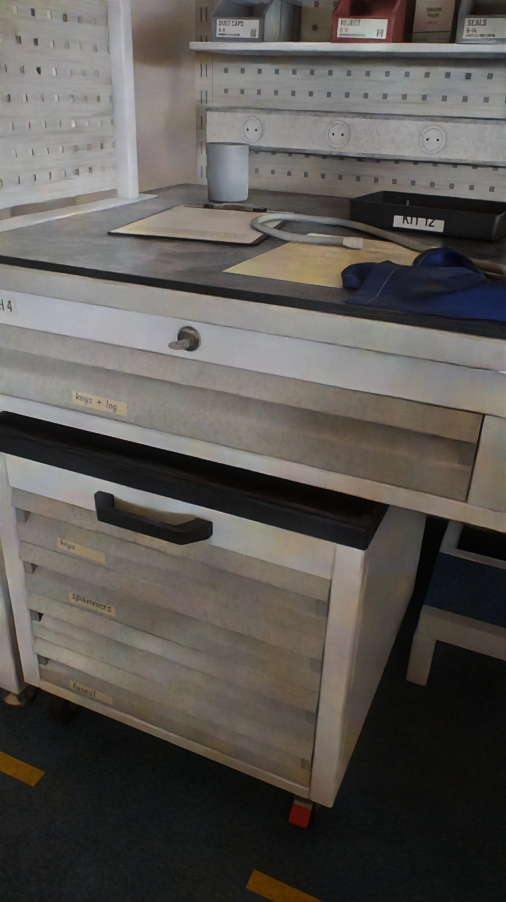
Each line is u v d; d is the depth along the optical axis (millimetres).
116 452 935
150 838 1081
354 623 858
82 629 1110
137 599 1028
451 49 1103
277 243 981
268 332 735
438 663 1433
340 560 825
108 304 804
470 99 1281
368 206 1104
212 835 1088
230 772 1190
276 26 1240
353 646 882
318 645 899
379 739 1260
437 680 1391
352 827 1107
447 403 702
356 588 832
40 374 921
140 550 978
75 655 1130
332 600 855
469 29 1080
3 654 1231
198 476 867
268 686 967
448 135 1277
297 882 1027
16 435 960
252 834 1092
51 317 868
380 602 1029
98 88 1202
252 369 780
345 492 796
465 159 1284
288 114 1380
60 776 1173
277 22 1240
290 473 817
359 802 1147
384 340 685
